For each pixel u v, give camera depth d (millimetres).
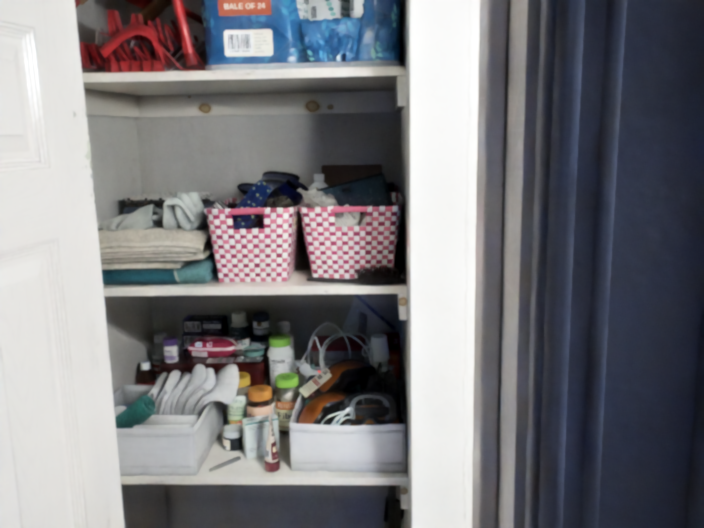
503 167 359
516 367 333
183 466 1651
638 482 326
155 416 1725
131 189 2052
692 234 302
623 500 328
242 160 2103
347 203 1650
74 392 1115
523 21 308
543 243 306
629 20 286
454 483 1383
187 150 2106
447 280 1302
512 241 339
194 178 2122
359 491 2301
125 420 1675
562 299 306
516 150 327
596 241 304
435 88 1234
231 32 1452
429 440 1368
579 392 319
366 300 2123
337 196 1660
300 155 2092
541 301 311
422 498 1393
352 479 1629
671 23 285
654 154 296
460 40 1216
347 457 1646
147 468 1657
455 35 1215
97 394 1178
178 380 1850
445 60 1224
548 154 298
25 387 1001
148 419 1716
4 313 956
